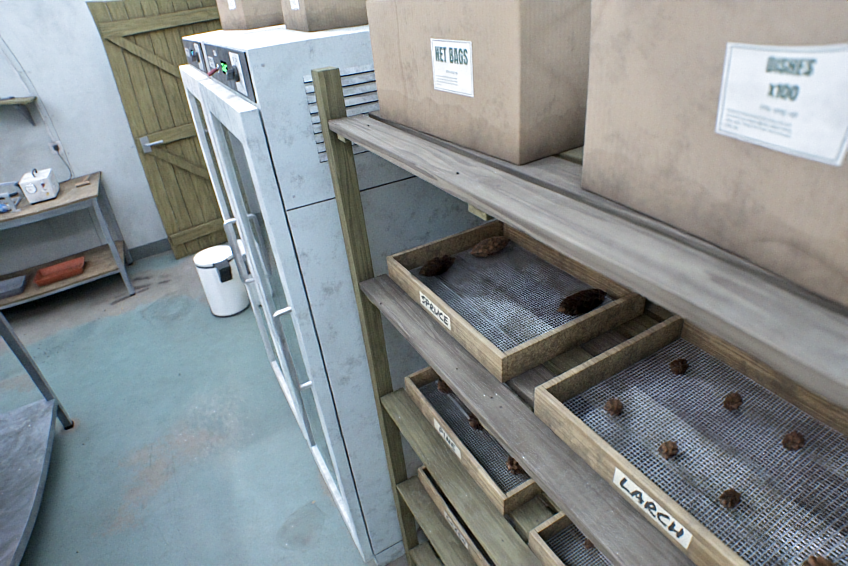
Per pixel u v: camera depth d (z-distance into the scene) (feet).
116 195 13.277
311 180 3.597
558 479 2.185
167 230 13.488
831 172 1.046
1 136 11.433
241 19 5.410
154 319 11.451
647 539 1.900
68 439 8.298
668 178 1.475
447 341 3.078
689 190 1.420
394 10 2.524
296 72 3.238
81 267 11.995
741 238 1.312
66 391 9.423
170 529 6.709
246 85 3.331
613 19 1.463
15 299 11.252
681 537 1.806
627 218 1.643
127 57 11.329
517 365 2.719
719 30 1.174
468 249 4.056
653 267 1.332
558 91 2.058
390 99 2.892
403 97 2.754
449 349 3.010
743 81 1.162
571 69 2.046
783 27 1.045
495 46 1.980
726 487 2.047
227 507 7.004
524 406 2.569
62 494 7.307
